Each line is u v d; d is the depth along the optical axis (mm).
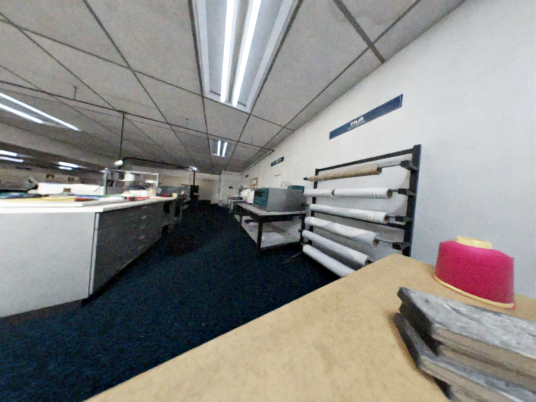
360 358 95
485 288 155
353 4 688
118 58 1035
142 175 6748
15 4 750
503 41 557
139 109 1689
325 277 1099
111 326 630
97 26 835
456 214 628
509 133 529
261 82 1205
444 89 695
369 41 842
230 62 1051
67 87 1369
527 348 68
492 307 149
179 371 84
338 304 143
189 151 3376
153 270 1081
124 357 517
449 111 674
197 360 90
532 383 70
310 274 1132
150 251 1408
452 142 657
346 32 804
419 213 741
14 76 1263
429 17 721
